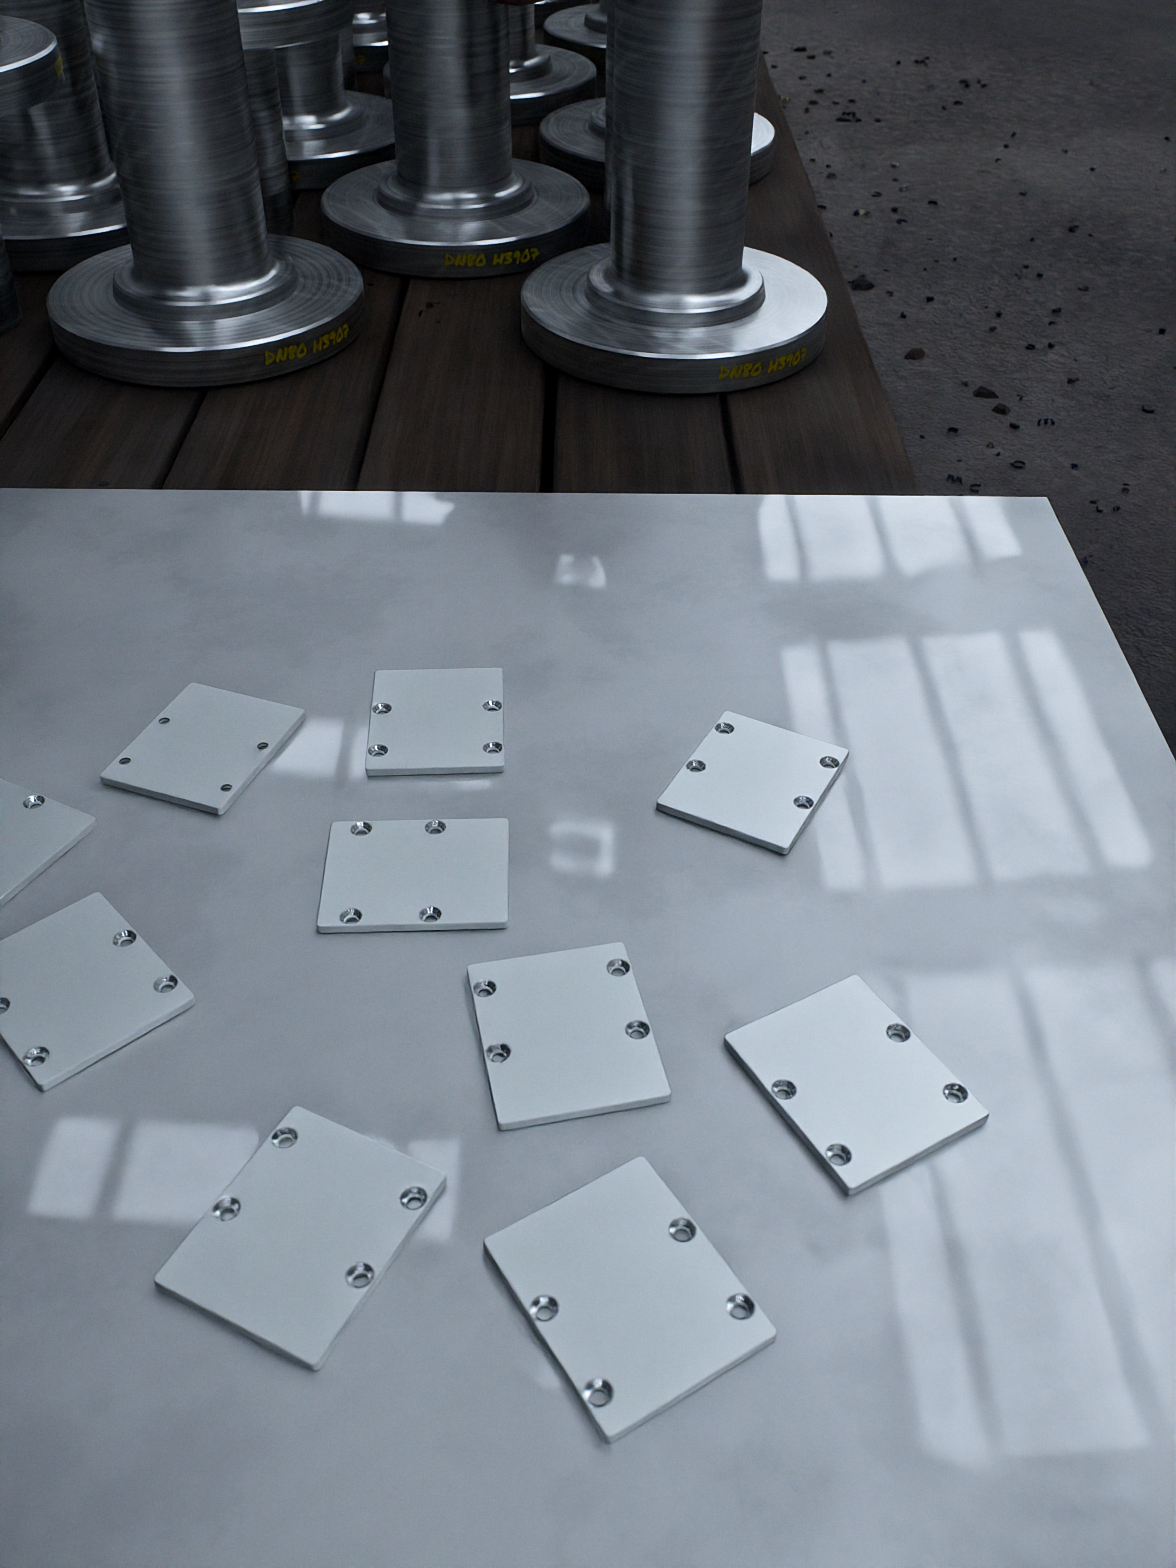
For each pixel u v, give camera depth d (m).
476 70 1.034
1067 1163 0.474
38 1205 0.457
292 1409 0.407
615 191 0.925
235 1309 0.426
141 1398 0.409
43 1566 0.374
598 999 0.521
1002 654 0.699
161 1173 0.467
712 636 0.708
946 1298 0.437
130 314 0.938
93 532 0.775
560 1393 0.412
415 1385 0.413
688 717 0.657
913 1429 0.405
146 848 0.585
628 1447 0.400
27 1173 0.466
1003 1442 0.403
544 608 0.725
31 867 0.569
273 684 0.672
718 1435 0.403
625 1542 0.381
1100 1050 0.511
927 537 0.784
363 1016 0.518
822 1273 0.442
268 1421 0.405
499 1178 0.467
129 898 0.563
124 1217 0.454
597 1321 0.425
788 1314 0.432
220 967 0.536
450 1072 0.500
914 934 0.554
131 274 0.959
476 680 0.670
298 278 0.985
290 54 1.199
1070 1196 0.465
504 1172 0.469
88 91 1.070
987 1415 0.409
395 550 0.765
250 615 0.716
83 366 0.931
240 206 0.921
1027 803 0.614
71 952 0.535
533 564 0.757
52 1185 0.462
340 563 0.755
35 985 0.522
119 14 0.834
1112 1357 0.423
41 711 0.654
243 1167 0.464
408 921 0.549
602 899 0.566
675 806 0.603
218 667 0.682
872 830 0.599
